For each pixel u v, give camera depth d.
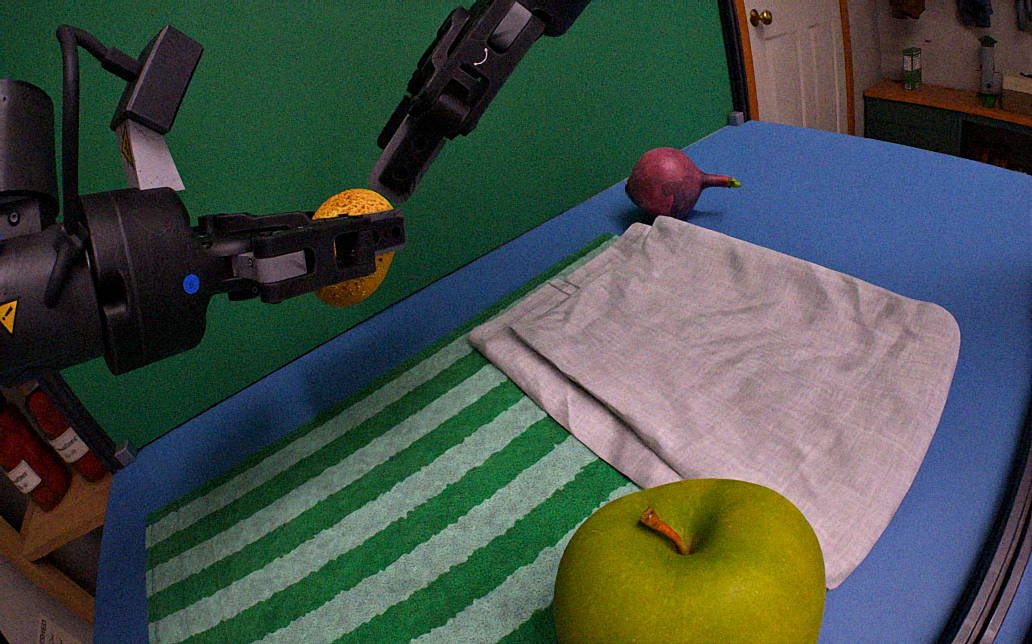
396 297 0.442
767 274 0.307
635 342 0.301
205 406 0.342
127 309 0.114
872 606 0.120
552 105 0.489
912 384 0.192
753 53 1.374
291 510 0.233
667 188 0.413
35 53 0.179
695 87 0.611
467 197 0.460
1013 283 0.234
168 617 0.149
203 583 0.177
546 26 0.230
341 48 0.349
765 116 1.494
